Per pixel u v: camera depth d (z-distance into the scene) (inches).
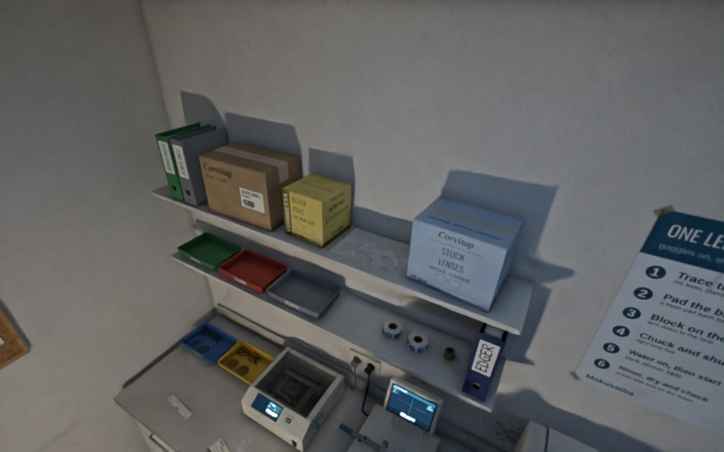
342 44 40.26
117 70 53.22
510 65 32.99
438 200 41.03
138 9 53.30
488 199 39.80
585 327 40.72
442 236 36.31
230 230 67.79
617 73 29.42
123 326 66.15
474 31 33.22
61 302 55.73
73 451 64.64
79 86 49.72
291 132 49.70
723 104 27.11
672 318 35.61
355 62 40.45
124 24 52.28
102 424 68.20
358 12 37.78
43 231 50.97
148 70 57.03
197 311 81.16
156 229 66.37
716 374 35.86
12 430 54.90
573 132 32.85
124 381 69.70
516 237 36.52
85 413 64.54
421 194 43.78
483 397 42.38
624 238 34.63
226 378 70.12
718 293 32.70
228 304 81.35
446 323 51.02
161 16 52.24
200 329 79.28
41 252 51.50
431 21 34.66
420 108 39.07
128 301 65.59
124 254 62.37
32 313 52.73
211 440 60.10
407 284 40.65
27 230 49.32
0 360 50.60
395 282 40.91
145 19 54.17
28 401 55.71
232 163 47.26
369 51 39.07
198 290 79.63
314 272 60.77
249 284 58.28
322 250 45.95
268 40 44.90
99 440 68.63
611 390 42.54
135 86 56.04
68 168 51.40
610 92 30.20
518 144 35.69
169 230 68.84
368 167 45.90
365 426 59.40
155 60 57.16
